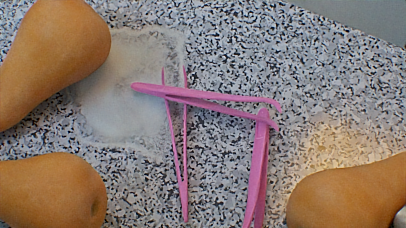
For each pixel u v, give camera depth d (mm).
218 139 625
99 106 635
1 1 668
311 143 624
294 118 631
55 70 596
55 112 634
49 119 632
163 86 629
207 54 650
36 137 627
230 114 618
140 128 629
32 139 627
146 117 632
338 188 543
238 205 608
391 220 564
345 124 629
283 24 658
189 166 618
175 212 606
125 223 604
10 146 625
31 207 543
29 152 623
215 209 607
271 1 665
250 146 623
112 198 610
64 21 587
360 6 1649
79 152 623
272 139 625
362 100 635
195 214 606
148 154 621
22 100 604
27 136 628
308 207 547
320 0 1654
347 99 636
